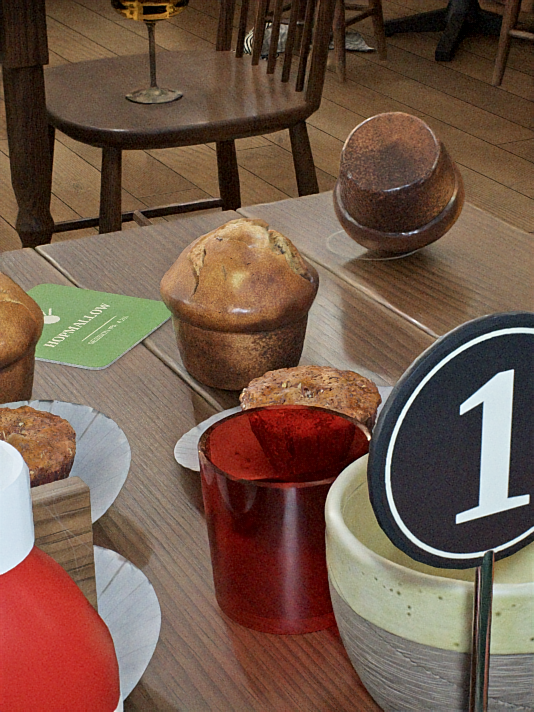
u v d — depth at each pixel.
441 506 0.406
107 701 0.384
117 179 2.274
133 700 0.587
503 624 0.497
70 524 0.423
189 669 0.604
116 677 0.389
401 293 0.935
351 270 0.970
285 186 3.415
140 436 0.777
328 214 1.061
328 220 1.050
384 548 0.588
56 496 0.418
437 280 0.953
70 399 0.815
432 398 0.392
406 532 0.404
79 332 0.888
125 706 0.584
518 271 0.964
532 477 0.417
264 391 0.734
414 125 0.959
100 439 0.724
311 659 0.609
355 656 0.539
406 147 0.953
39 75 1.999
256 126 2.285
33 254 1.002
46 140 2.038
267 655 0.612
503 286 0.943
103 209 2.283
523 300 0.923
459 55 4.403
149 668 0.605
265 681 0.597
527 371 0.403
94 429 0.730
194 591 0.653
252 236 0.804
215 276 0.794
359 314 0.909
